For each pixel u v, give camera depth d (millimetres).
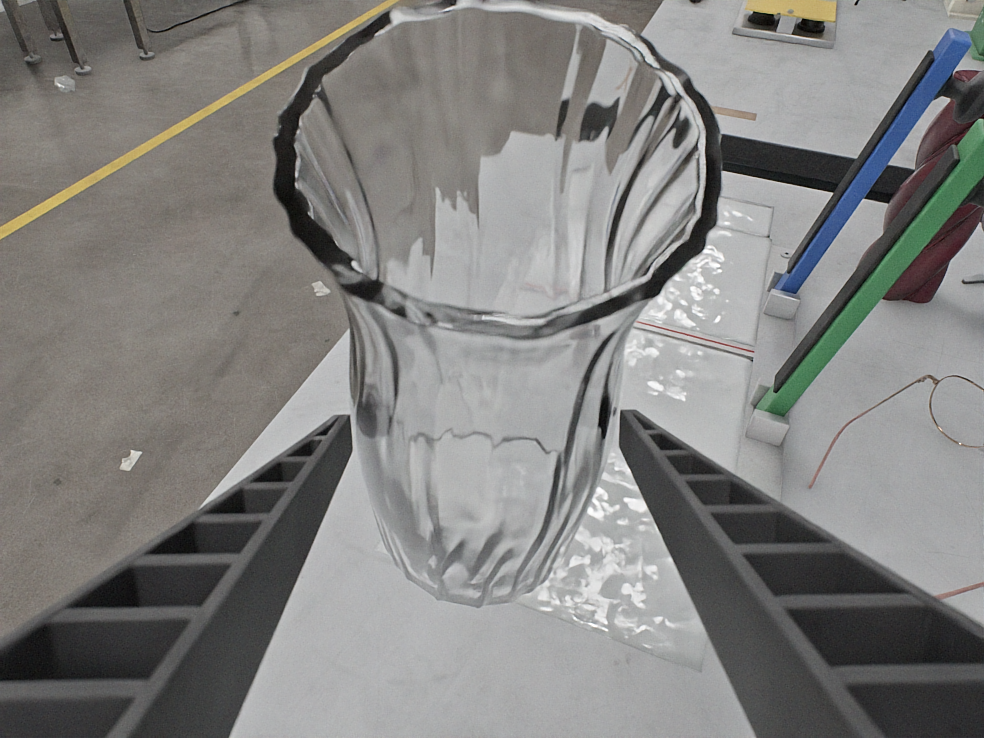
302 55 3030
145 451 1416
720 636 96
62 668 82
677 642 389
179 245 1951
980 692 68
